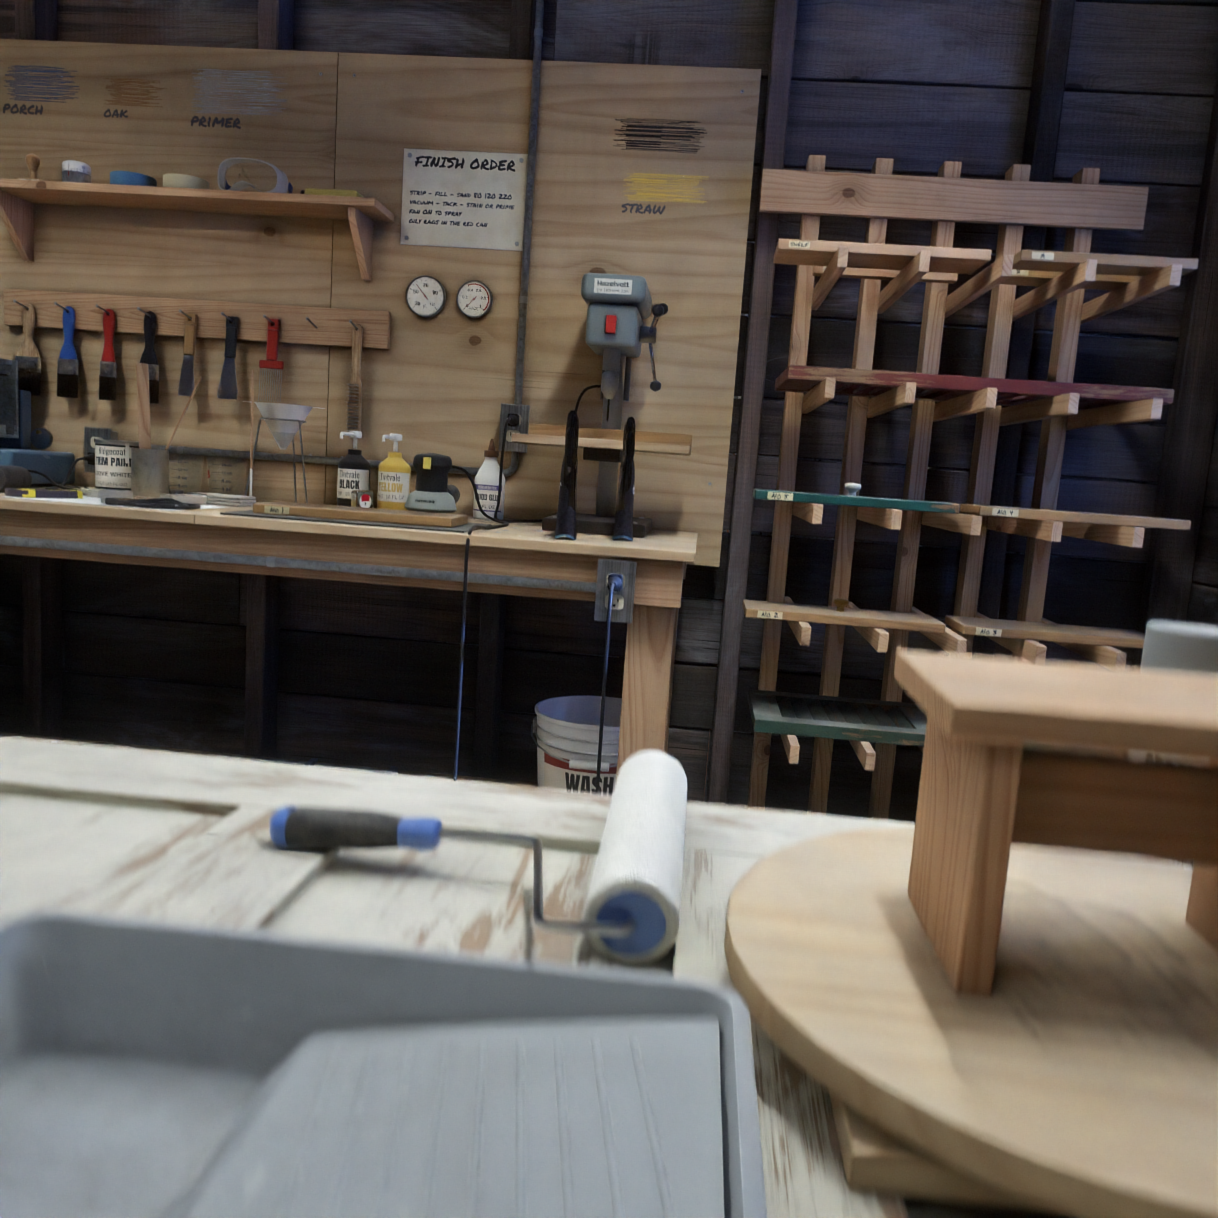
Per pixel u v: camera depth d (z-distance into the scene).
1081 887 0.644
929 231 2.432
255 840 0.739
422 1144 0.369
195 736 2.770
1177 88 2.346
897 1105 0.412
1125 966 0.539
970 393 2.018
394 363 2.485
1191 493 2.417
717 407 2.432
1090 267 1.852
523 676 2.667
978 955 0.491
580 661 2.648
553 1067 0.412
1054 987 0.510
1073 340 2.282
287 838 0.722
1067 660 2.541
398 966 0.455
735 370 2.417
